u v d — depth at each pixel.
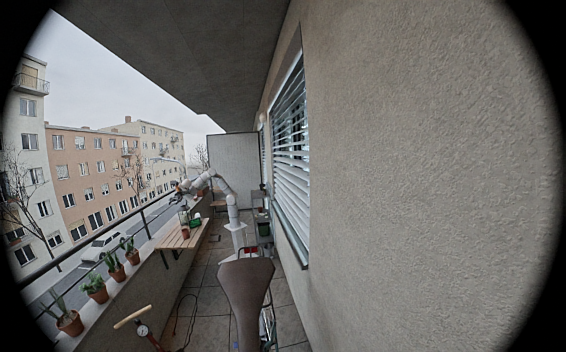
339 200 0.491
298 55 0.678
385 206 0.299
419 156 0.212
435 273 0.174
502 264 0.083
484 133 0.109
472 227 0.128
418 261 0.210
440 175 0.177
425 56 0.160
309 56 0.570
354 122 0.378
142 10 0.498
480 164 0.119
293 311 1.197
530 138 0.061
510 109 0.075
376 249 0.324
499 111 0.087
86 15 0.341
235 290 0.312
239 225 1.782
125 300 0.630
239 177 3.633
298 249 1.002
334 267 0.535
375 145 0.316
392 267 0.270
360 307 0.364
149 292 0.886
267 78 1.753
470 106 0.120
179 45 0.922
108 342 0.383
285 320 1.105
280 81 1.105
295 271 1.171
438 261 0.172
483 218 0.114
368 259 0.351
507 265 0.078
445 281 0.154
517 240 0.072
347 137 0.418
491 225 0.104
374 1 0.205
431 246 0.189
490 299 0.085
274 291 1.458
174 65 1.181
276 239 2.170
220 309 1.201
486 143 0.109
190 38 0.878
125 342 0.482
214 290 1.438
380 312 0.284
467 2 0.073
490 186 0.107
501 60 0.069
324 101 0.517
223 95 2.251
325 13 0.384
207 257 2.029
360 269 0.381
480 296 0.098
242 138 3.495
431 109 0.177
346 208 0.453
